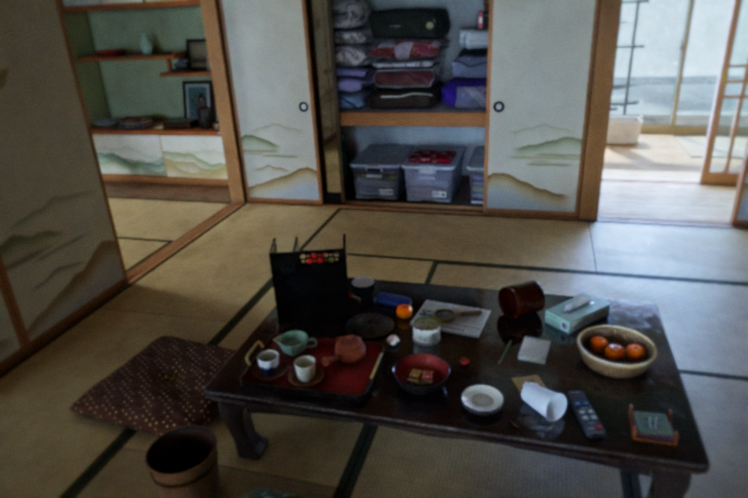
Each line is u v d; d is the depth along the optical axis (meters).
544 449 1.689
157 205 4.977
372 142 5.376
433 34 4.167
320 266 2.267
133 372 2.536
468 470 2.043
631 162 5.469
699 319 2.878
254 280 3.532
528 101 3.991
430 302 2.456
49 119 2.935
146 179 5.624
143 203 5.047
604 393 1.864
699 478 1.959
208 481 1.833
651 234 3.880
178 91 5.724
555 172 4.135
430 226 4.212
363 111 4.534
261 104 4.548
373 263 3.674
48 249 2.983
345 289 2.317
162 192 5.319
